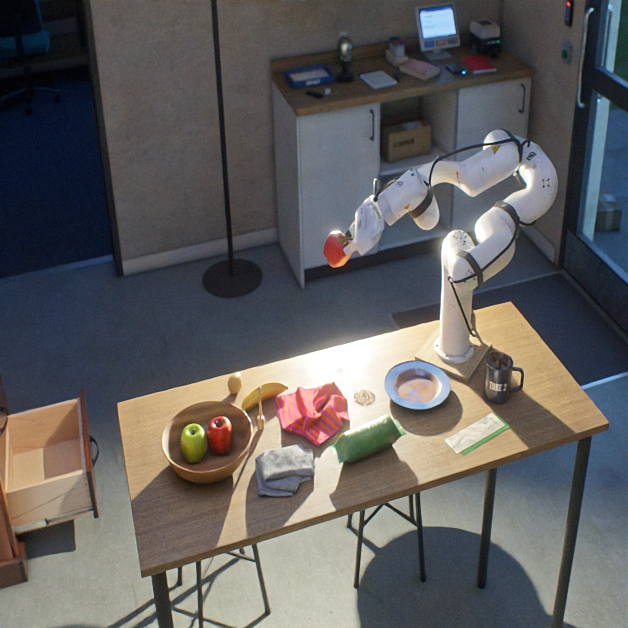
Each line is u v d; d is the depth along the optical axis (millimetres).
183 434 2178
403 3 4984
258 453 2231
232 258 4936
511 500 3553
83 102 7381
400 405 2364
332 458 2207
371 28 4981
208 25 4653
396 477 2145
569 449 3780
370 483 2132
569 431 2256
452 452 2210
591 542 3355
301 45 4879
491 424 2287
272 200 5215
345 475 2157
